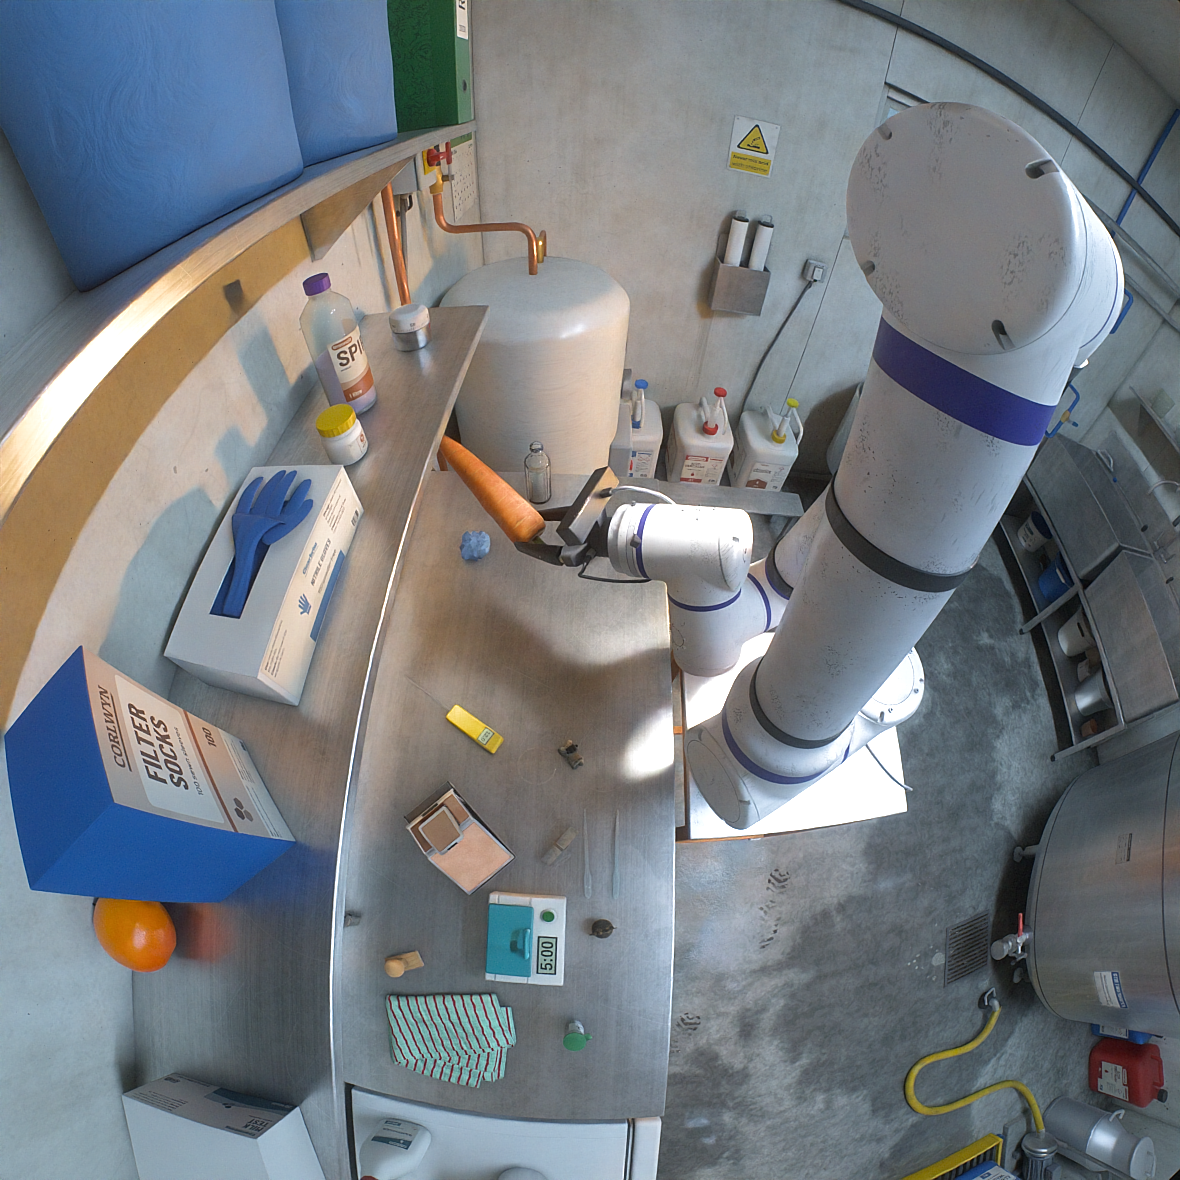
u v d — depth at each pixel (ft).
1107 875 2.233
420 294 3.189
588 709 2.757
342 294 2.058
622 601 3.144
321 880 0.941
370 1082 1.431
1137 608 3.619
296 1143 0.429
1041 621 5.946
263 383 1.581
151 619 1.091
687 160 3.720
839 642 1.041
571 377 3.420
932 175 0.343
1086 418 5.308
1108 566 4.286
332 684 1.228
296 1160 0.384
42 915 0.414
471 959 1.961
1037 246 0.274
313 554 1.245
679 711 5.753
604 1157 1.320
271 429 1.705
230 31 0.239
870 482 0.787
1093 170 1.832
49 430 0.256
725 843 4.890
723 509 1.839
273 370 1.632
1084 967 1.918
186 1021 0.601
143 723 0.654
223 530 1.221
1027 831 4.539
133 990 0.593
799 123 3.058
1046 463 5.619
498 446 4.000
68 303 0.460
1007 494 0.622
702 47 2.457
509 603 3.107
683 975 4.043
